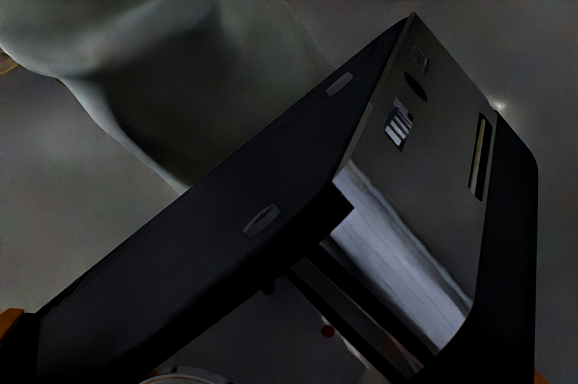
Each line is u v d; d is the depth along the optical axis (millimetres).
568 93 304
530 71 310
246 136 252
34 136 364
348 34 334
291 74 251
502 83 311
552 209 295
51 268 345
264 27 241
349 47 333
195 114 239
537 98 306
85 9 230
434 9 326
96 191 348
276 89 249
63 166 356
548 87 306
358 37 333
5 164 364
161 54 221
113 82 225
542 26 313
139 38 214
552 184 297
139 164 346
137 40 214
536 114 305
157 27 214
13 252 352
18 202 357
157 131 241
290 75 251
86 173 352
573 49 307
